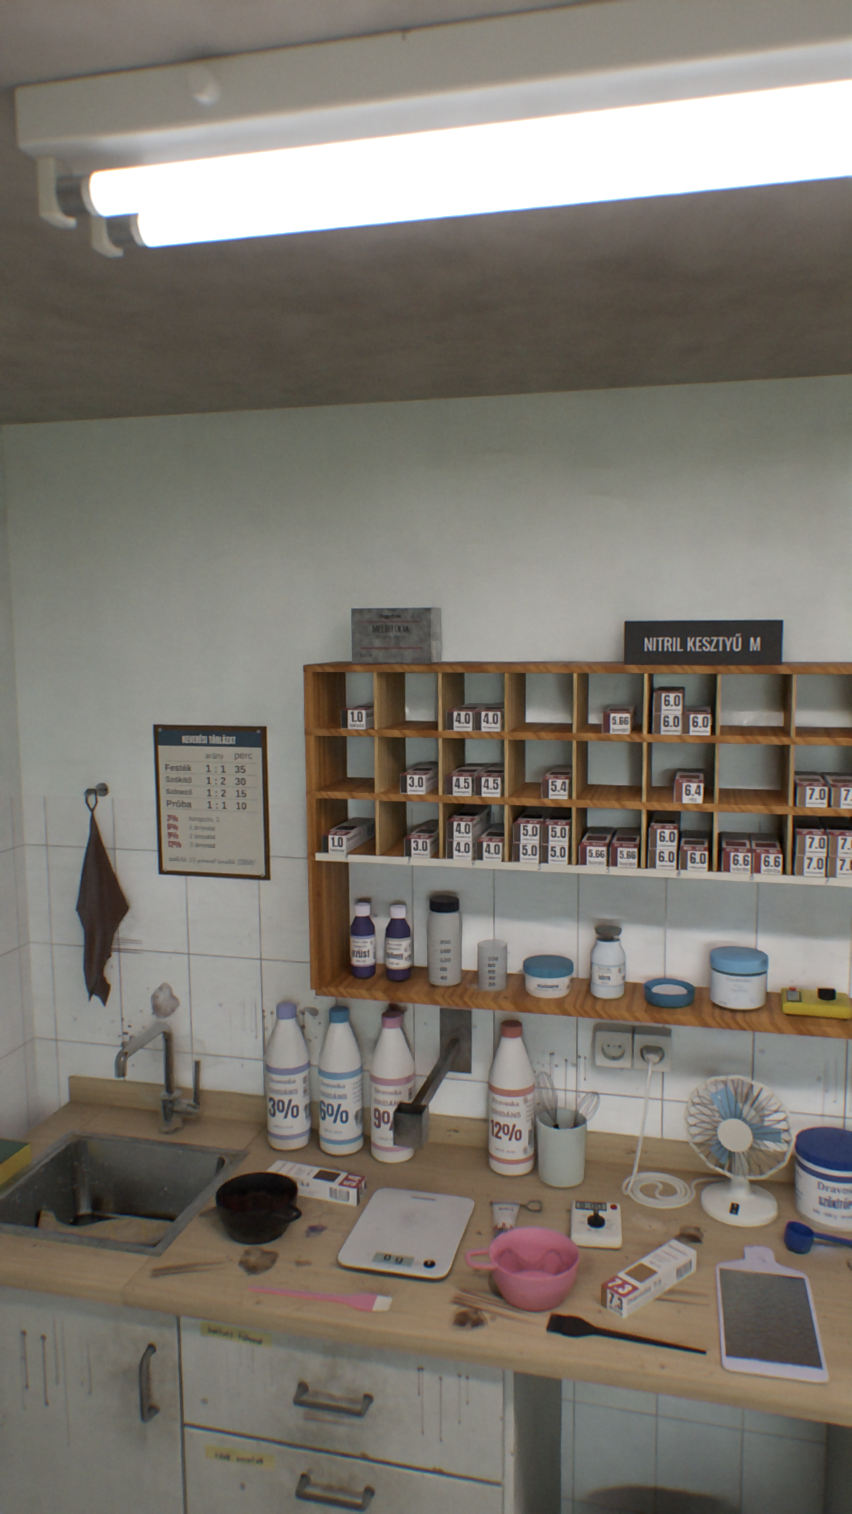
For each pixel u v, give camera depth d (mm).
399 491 1902
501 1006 1807
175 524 2013
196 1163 1982
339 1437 1535
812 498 1737
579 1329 1471
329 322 1385
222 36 708
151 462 2011
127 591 2053
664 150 695
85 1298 1597
